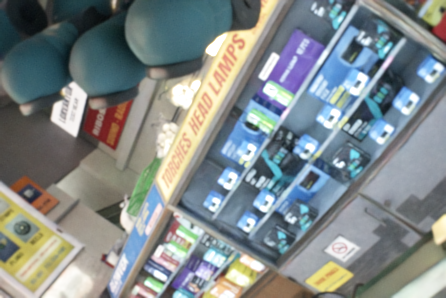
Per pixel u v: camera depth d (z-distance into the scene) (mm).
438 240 249
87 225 9456
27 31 68
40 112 11918
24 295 2486
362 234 1461
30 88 58
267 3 1188
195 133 1543
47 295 2593
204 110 1489
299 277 1694
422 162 1227
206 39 51
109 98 58
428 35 1034
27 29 68
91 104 61
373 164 1320
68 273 2847
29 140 10701
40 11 73
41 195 9337
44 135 11200
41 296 2559
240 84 1332
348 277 1600
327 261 1591
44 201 9242
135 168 11902
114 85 57
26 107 60
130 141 10951
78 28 67
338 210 1452
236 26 60
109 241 9413
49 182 9899
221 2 53
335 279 1630
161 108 10440
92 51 54
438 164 1209
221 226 1727
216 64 1423
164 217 1799
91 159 11448
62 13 69
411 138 1201
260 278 1834
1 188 3065
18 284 2481
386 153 1277
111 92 58
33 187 9392
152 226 1883
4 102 11127
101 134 11573
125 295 2317
